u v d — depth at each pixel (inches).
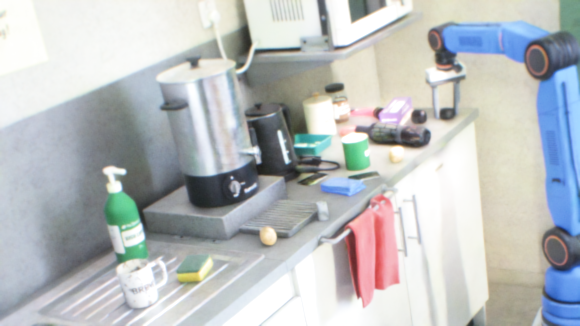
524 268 145.72
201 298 81.56
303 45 106.99
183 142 91.87
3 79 83.42
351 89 136.18
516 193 139.57
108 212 88.96
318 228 92.02
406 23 114.57
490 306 143.09
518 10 124.91
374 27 109.10
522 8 124.47
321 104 117.25
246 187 94.81
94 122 93.06
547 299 107.62
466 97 135.88
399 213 103.68
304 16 105.09
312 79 126.19
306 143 118.61
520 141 134.77
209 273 86.86
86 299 86.21
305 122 126.14
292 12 105.70
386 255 97.46
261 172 106.03
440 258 118.60
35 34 85.54
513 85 130.88
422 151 108.23
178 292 84.14
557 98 96.07
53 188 89.65
